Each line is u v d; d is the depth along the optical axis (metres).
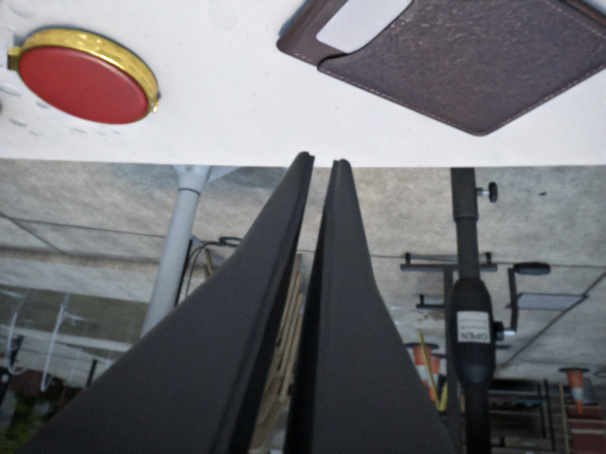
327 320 0.056
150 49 0.242
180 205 1.363
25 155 0.362
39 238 3.356
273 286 0.059
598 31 0.185
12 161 2.316
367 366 0.051
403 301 3.550
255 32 0.224
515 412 6.778
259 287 0.058
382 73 0.219
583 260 2.552
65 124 0.314
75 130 0.319
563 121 0.252
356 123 0.274
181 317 0.053
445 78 0.217
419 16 0.189
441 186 2.000
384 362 0.051
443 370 6.405
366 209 2.258
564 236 2.309
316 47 0.214
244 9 0.213
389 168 1.921
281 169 2.024
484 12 0.184
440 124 0.266
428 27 0.194
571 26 0.184
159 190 2.356
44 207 2.797
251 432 0.069
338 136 0.286
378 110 0.261
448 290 2.483
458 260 1.091
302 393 0.060
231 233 2.726
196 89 0.265
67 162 2.236
